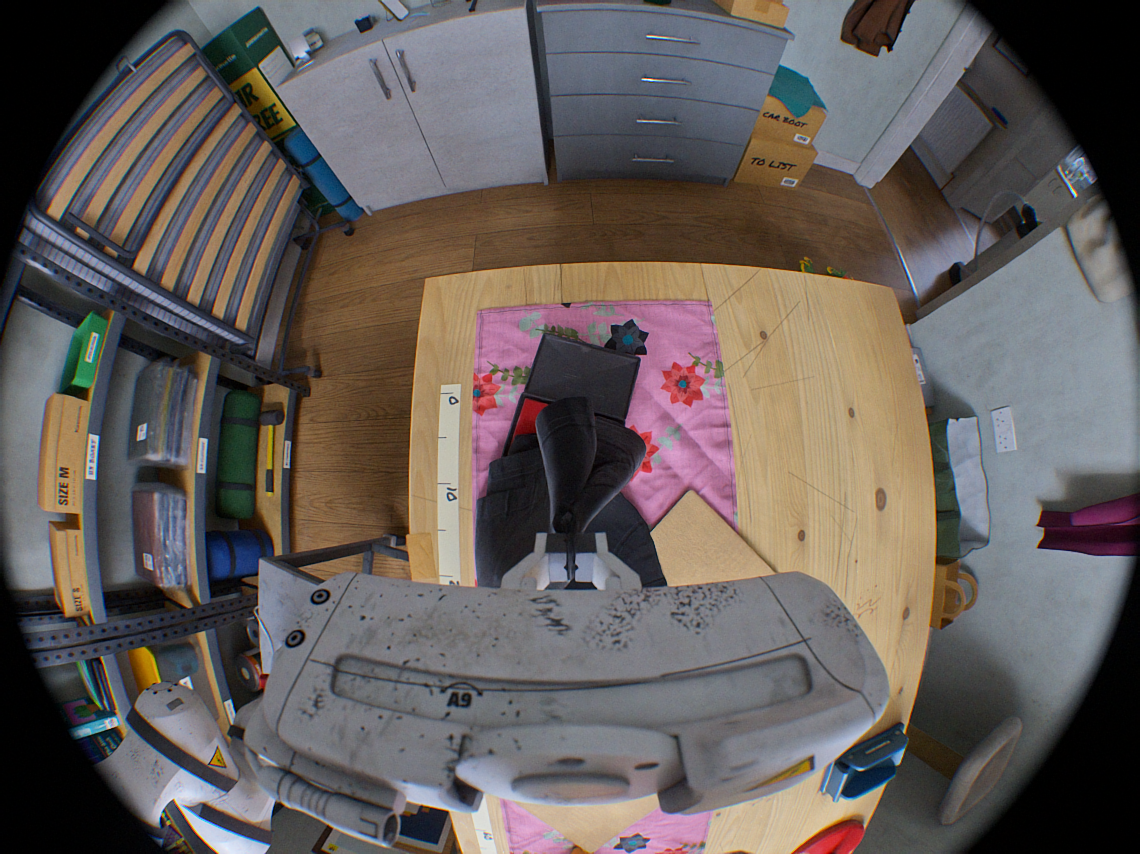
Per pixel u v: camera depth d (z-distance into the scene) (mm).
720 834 253
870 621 306
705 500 347
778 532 337
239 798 133
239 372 1065
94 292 282
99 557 376
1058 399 370
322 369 1218
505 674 84
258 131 643
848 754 254
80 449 290
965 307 727
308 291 1299
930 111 659
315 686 69
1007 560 533
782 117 929
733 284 392
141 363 592
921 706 715
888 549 321
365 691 74
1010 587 492
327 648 82
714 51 656
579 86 845
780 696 71
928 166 1355
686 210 1276
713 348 376
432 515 357
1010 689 330
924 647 285
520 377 379
